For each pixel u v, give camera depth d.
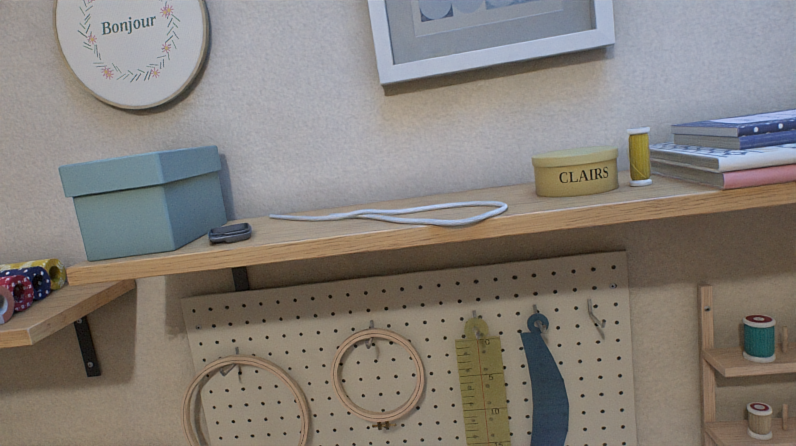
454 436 0.788
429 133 0.722
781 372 0.665
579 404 0.757
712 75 0.670
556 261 0.720
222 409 0.821
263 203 0.767
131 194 0.574
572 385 0.752
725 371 0.673
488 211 0.549
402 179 0.739
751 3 0.650
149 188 0.571
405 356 0.771
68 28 0.729
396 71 0.680
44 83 0.767
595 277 0.719
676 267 0.722
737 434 0.713
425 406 0.783
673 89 0.678
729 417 0.755
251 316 0.785
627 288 0.717
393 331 0.754
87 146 0.779
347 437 0.807
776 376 0.737
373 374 0.782
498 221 0.517
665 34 0.667
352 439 0.807
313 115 0.734
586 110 0.695
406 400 0.785
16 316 0.657
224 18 0.721
